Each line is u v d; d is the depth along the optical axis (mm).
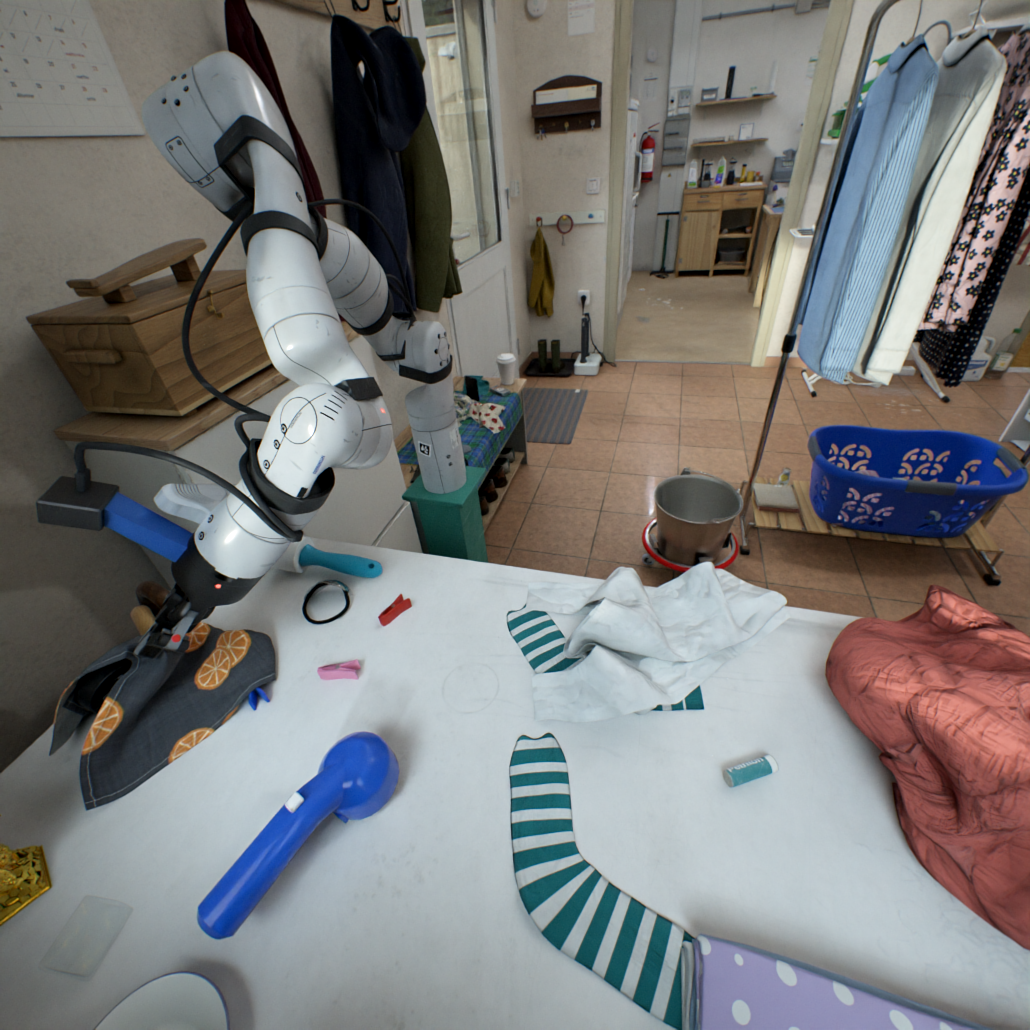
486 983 349
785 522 1861
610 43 2620
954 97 1127
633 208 4822
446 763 477
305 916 389
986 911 344
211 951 376
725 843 406
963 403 2754
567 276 3386
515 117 2875
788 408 2866
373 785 419
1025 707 371
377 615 638
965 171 1076
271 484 413
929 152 1218
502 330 3072
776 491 1959
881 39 2350
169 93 421
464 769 471
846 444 1910
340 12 1374
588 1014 333
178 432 785
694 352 3695
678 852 404
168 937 384
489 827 429
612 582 605
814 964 344
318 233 573
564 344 3682
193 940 382
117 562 979
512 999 342
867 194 1170
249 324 924
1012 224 1198
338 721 522
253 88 429
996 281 1240
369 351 1270
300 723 523
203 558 443
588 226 3168
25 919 401
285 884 407
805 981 312
